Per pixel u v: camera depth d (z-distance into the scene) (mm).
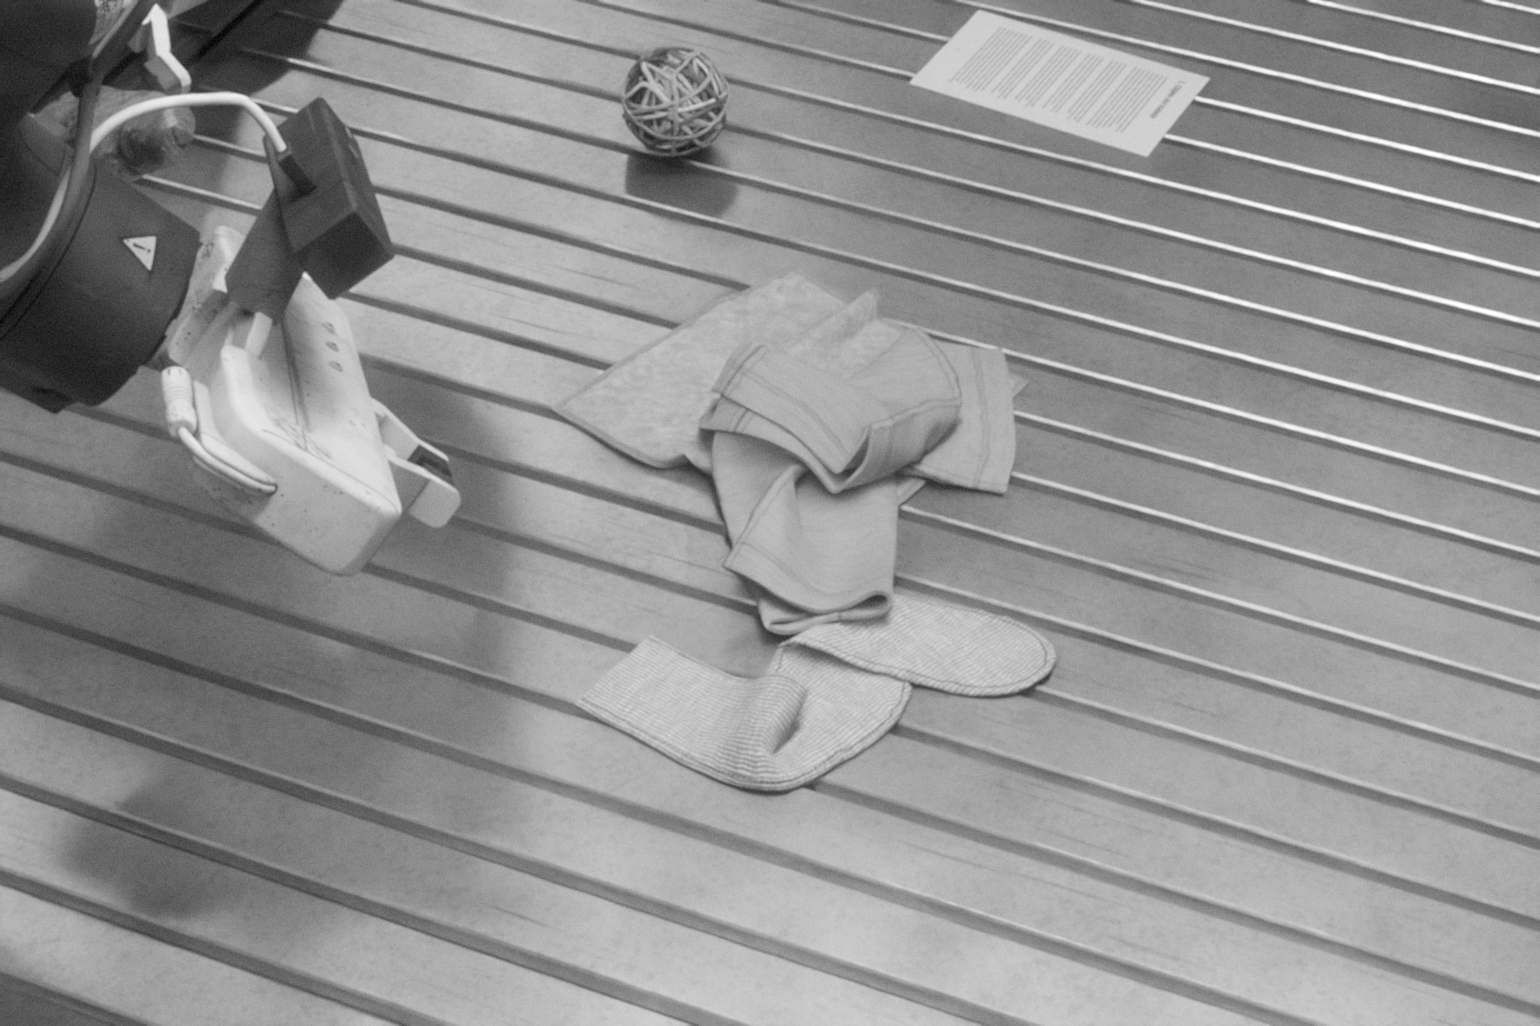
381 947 1331
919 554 1554
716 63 1927
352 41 1933
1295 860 1392
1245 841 1413
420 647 1486
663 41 1946
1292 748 1450
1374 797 1435
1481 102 1921
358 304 1709
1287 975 1336
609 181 1816
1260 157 1862
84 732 1431
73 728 1433
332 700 1454
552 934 1341
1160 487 1604
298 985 1325
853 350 1686
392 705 1453
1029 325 1715
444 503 1156
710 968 1328
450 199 1795
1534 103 1922
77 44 970
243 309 1123
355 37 1937
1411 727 1469
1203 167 1850
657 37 1950
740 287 1743
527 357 1675
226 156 1824
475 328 1700
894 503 1568
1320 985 1332
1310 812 1417
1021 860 1386
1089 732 1454
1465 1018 1320
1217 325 1721
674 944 1339
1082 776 1431
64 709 1448
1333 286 1755
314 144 1113
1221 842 1399
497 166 1829
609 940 1339
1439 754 1450
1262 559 1560
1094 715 1475
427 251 1752
